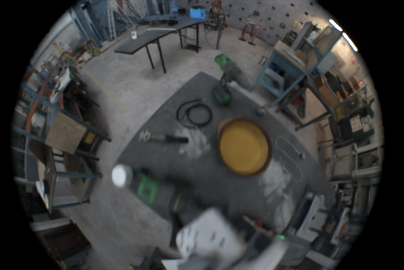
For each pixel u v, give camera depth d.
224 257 0.088
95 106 1.416
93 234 0.825
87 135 0.989
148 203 0.405
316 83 0.661
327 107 0.612
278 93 1.145
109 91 1.493
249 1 1.011
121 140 1.255
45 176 0.317
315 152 1.245
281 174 0.441
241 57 1.753
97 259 0.617
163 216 0.392
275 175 0.440
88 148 1.074
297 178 0.432
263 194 0.418
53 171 0.357
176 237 0.149
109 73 1.655
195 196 0.218
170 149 0.468
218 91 0.487
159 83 1.495
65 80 0.607
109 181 1.110
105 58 1.924
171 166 0.450
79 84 1.400
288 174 0.440
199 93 0.545
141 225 0.986
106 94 1.477
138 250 0.863
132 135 1.274
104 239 0.838
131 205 1.050
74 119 0.656
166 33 0.864
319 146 1.277
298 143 0.485
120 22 2.421
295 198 0.403
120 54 1.883
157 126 0.495
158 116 0.508
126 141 1.253
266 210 0.397
